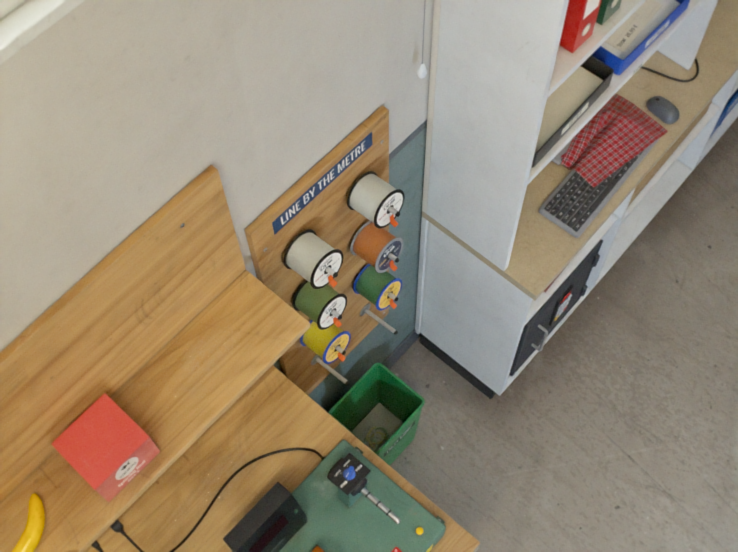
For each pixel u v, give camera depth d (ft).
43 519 5.393
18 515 5.473
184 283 5.716
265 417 7.563
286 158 5.909
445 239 8.632
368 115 6.448
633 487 10.240
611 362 10.949
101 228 4.789
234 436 7.487
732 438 10.490
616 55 7.507
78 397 5.520
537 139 6.519
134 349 5.718
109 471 5.310
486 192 7.430
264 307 6.133
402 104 6.772
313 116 5.846
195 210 5.296
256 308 6.130
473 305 9.228
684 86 9.154
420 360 10.976
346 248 7.434
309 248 6.464
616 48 7.543
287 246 6.548
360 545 6.803
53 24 3.646
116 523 6.541
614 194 8.553
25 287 4.566
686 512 10.095
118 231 4.930
